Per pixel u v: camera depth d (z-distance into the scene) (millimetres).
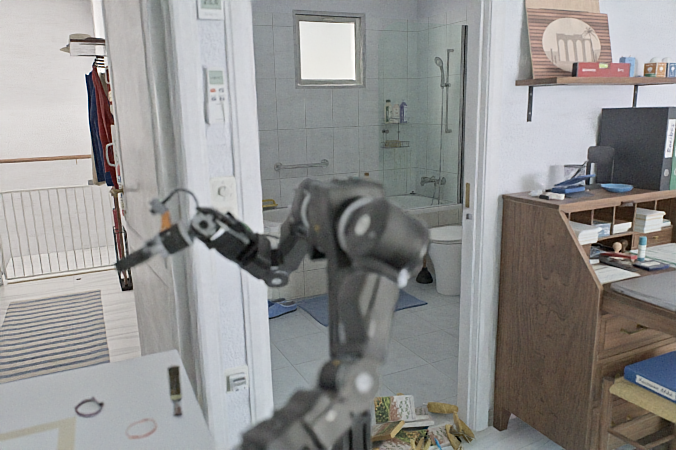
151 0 1546
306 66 4435
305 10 4294
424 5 4616
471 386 2281
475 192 2097
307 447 672
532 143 2138
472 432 2231
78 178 5426
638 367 1784
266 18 4166
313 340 3238
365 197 902
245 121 1609
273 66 4262
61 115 5254
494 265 2162
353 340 761
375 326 740
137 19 1676
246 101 1598
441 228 4034
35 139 5199
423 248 790
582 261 1803
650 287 1709
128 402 1257
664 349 1973
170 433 1132
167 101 1618
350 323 760
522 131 2103
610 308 1753
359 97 4637
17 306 3916
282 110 4363
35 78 5102
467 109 2095
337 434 670
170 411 1215
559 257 1889
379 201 797
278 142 4401
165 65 1597
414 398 2569
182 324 1770
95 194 5523
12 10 4923
